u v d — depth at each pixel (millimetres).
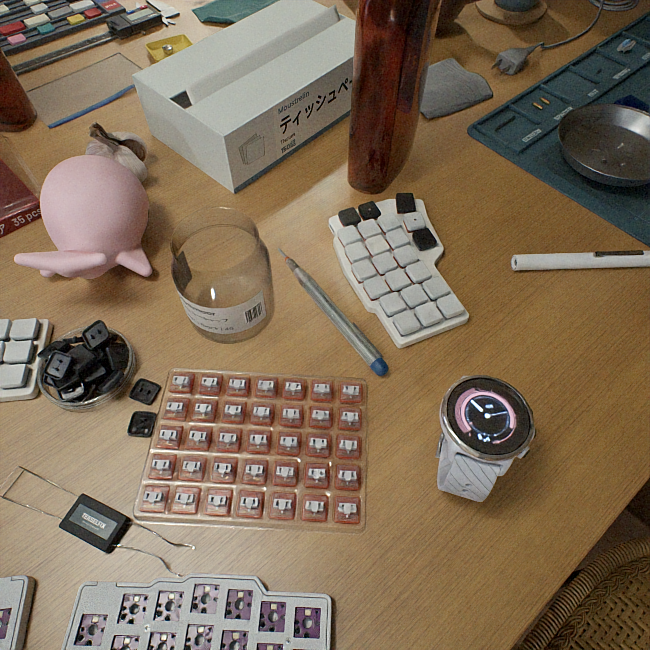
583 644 529
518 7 631
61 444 336
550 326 391
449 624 282
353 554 301
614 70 576
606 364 373
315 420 346
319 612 279
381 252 411
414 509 315
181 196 464
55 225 371
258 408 339
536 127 512
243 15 636
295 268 408
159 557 299
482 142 508
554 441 340
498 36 619
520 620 284
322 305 390
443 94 540
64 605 286
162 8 639
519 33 623
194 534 306
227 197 464
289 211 455
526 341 383
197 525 309
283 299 402
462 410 278
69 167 373
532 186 476
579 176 480
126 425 343
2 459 330
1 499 316
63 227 369
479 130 515
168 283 409
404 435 341
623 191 469
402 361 372
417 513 314
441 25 593
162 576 294
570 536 308
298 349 377
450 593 291
